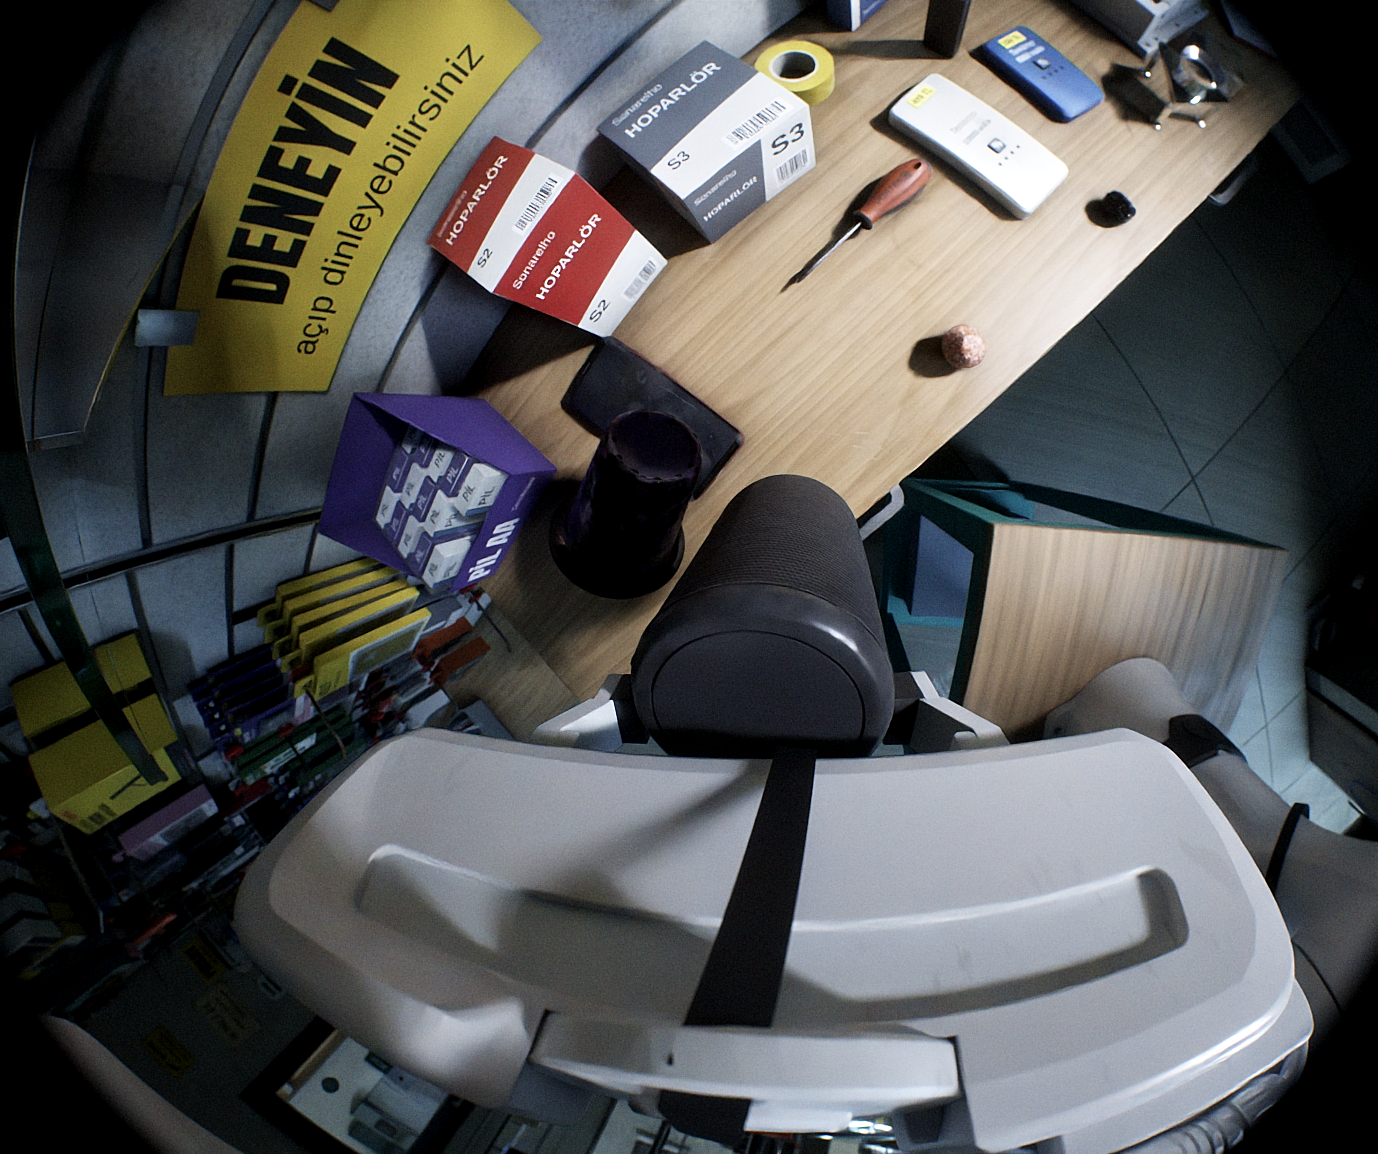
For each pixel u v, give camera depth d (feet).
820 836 0.210
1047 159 0.552
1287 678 2.221
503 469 1.059
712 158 0.667
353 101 0.343
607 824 0.233
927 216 0.753
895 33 0.558
